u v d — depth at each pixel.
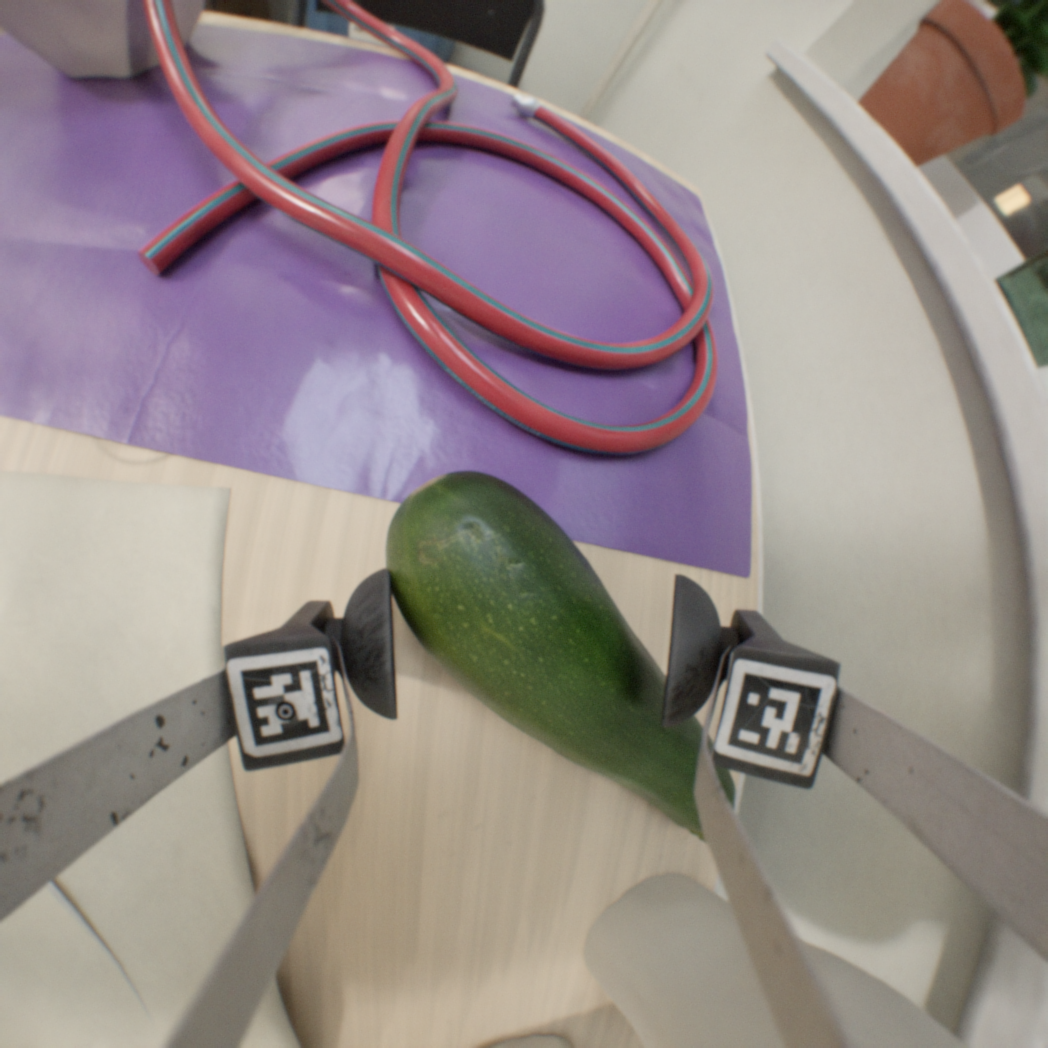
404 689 0.116
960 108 0.099
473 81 0.183
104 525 0.080
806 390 0.259
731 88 0.319
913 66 0.102
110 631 0.076
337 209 0.102
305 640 0.059
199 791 0.080
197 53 0.099
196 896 0.064
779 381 0.285
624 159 0.229
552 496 0.148
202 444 0.099
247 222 0.111
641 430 0.155
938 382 0.156
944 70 0.089
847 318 0.220
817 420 0.248
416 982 0.090
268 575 0.105
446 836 0.111
